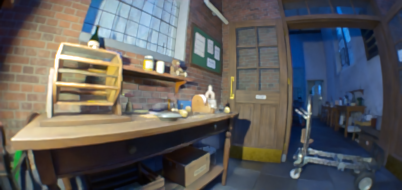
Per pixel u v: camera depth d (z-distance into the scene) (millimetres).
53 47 471
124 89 947
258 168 1512
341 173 970
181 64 1452
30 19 279
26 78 336
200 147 1802
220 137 2262
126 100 959
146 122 553
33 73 377
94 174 561
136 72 920
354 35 2162
